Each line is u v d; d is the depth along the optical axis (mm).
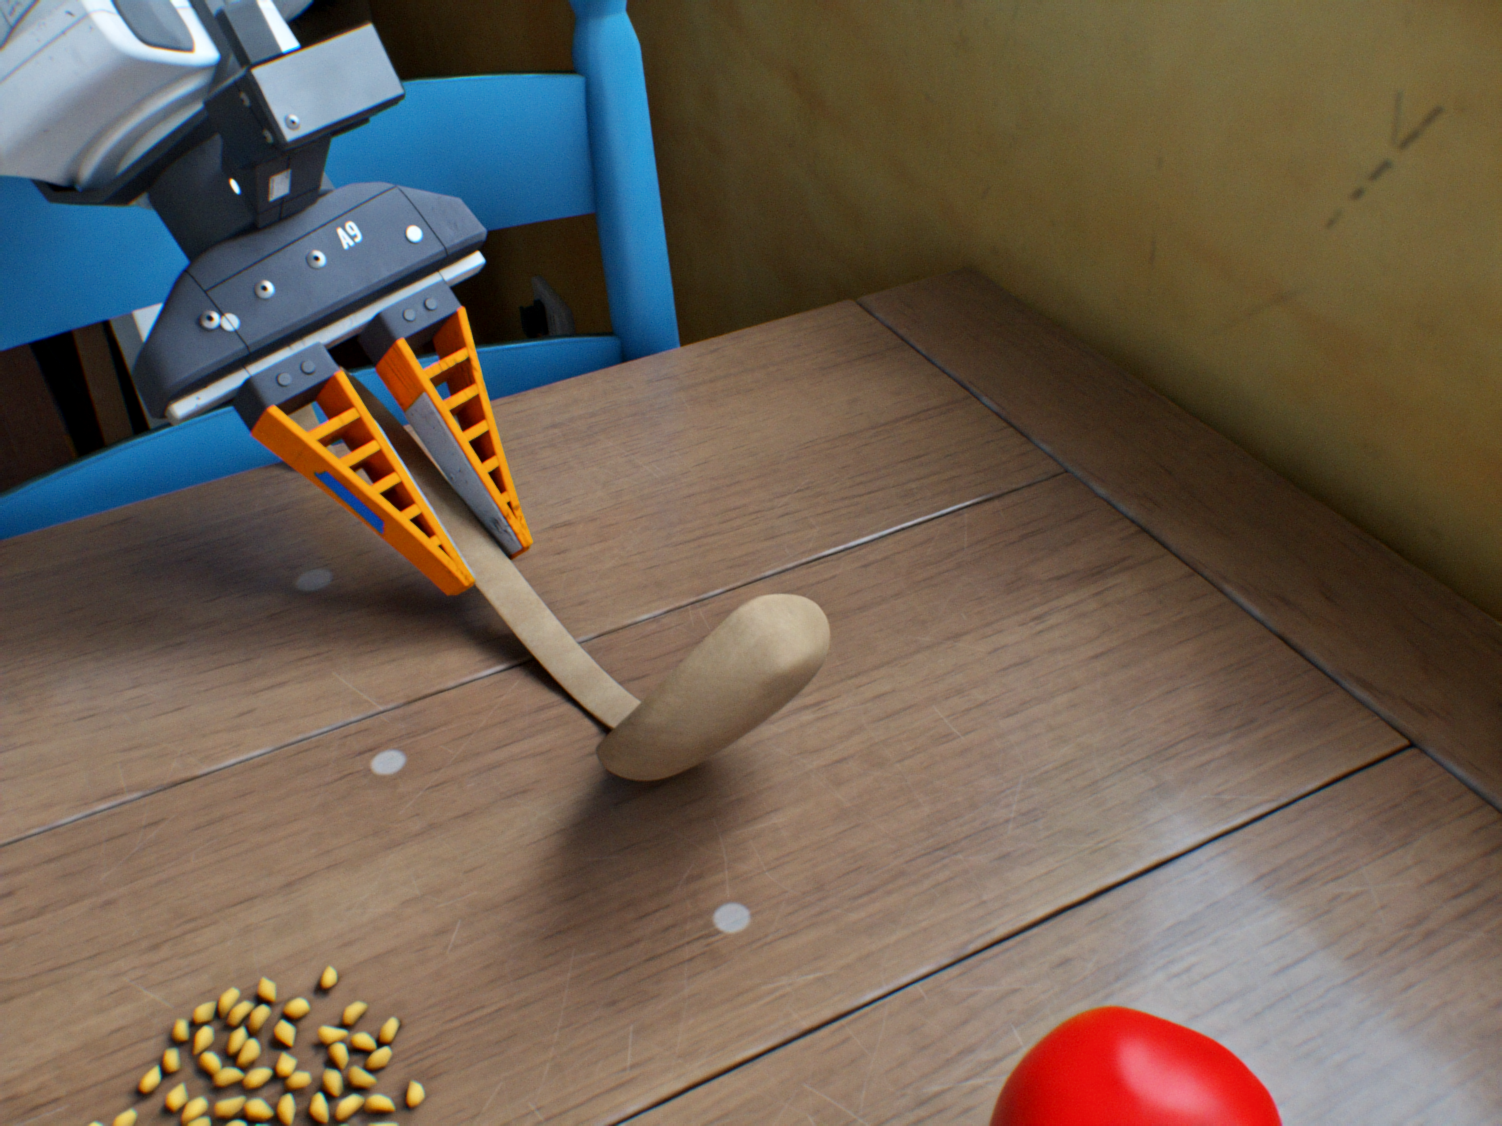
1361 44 515
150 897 410
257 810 435
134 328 839
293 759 452
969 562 515
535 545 537
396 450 510
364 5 2071
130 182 448
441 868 413
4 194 552
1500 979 366
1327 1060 350
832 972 377
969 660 473
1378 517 581
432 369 485
